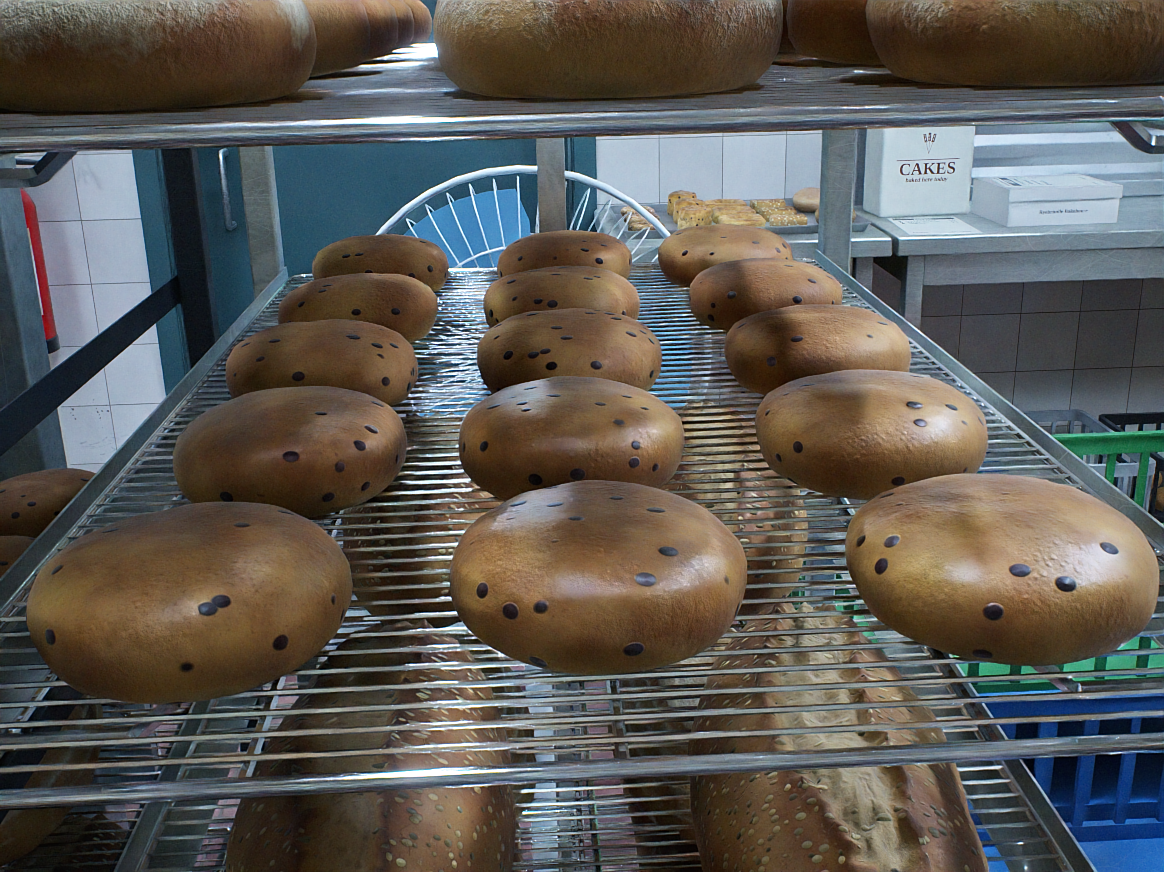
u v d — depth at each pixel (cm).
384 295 80.0
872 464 53.0
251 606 39.4
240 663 39.1
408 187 313.8
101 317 299.8
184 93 33.6
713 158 295.2
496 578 40.8
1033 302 311.0
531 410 55.1
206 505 45.2
